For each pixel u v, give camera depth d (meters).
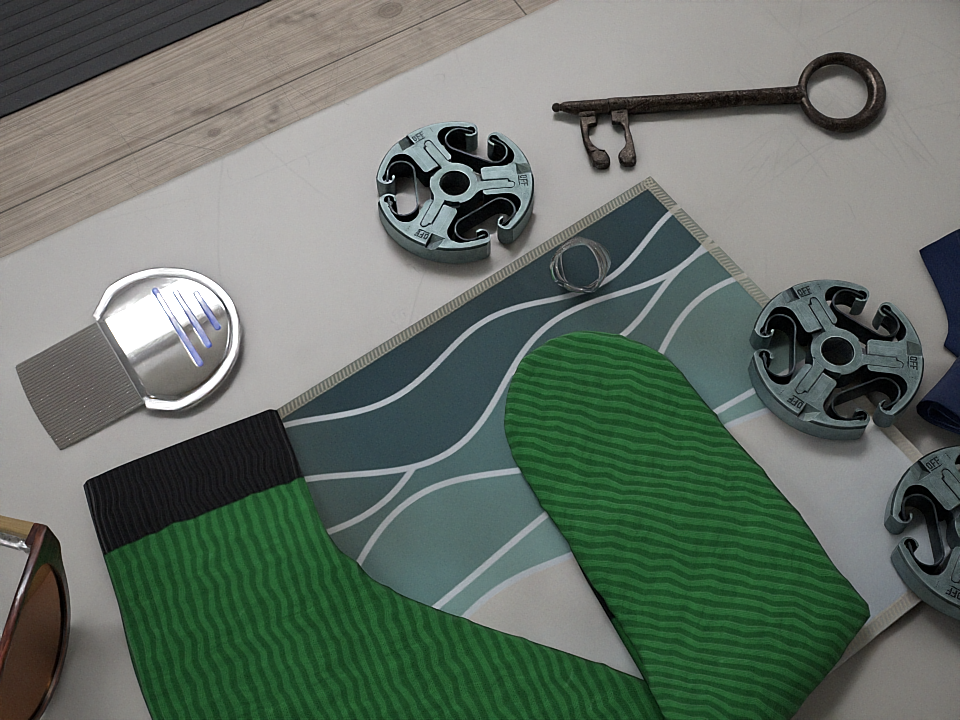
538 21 0.604
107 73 1.748
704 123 0.577
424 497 0.492
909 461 0.498
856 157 0.569
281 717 0.450
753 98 0.576
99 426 0.508
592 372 0.510
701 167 0.566
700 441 0.497
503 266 0.543
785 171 0.565
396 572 0.478
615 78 0.589
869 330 0.512
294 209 0.557
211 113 1.717
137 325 0.525
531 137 0.574
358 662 0.459
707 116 0.579
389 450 0.501
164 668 0.461
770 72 0.590
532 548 0.482
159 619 0.468
